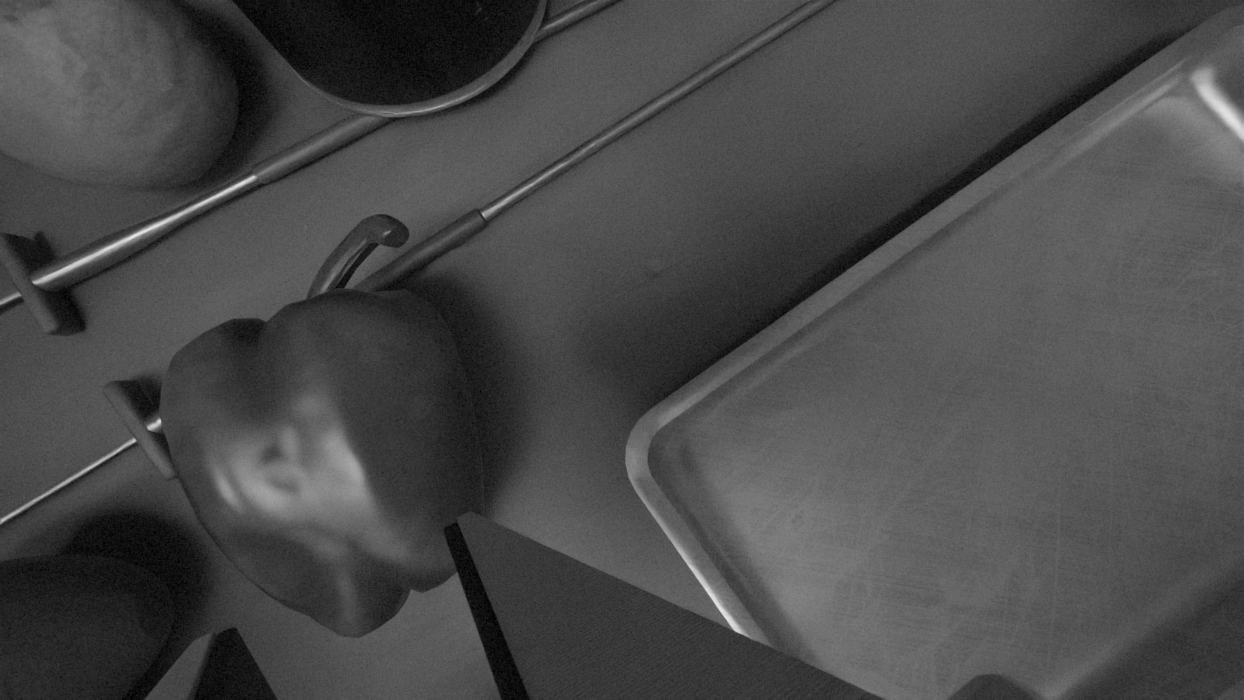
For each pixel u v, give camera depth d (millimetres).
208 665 60
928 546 190
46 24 150
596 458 198
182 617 194
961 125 210
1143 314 197
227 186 202
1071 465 192
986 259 200
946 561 189
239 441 125
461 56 184
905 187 207
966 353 196
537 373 201
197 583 195
